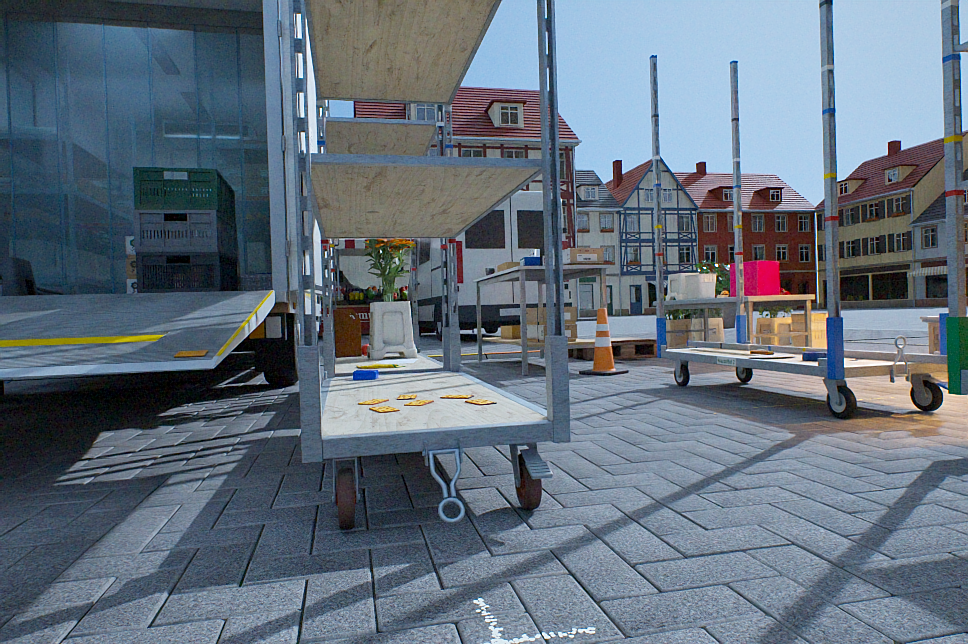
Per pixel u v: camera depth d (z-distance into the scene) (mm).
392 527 1306
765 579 1000
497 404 1635
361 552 1170
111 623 921
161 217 3220
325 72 2226
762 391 3201
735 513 1322
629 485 1562
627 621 880
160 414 3071
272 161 3300
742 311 3698
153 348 1837
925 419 2301
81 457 2109
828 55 2294
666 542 1181
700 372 4246
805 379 3656
